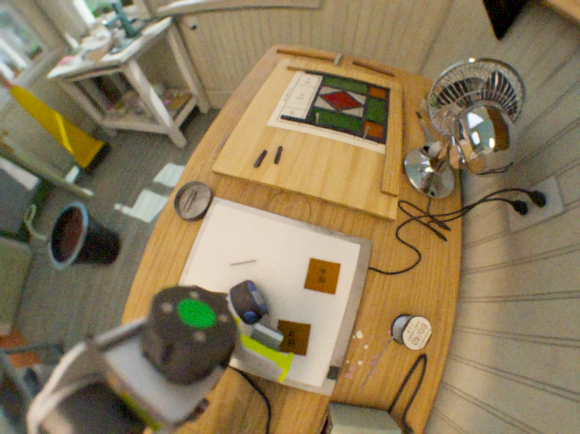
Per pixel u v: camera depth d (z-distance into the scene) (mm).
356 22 799
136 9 834
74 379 64
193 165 466
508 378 179
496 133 203
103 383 79
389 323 346
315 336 323
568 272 148
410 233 405
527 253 228
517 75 187
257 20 905
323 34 917
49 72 975
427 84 590
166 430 59
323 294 347
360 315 353
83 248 877
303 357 311
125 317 343
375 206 406
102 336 84
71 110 1368
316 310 338
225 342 110
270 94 523
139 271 378
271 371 195
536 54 201
